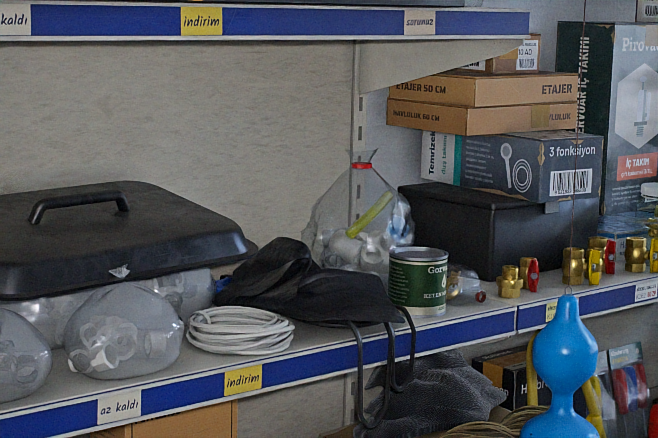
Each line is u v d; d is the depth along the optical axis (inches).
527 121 85.47
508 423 82.37
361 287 70.79
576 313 71.34
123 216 65.81
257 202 80.63
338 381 87.57
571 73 88.30
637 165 98.18
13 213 64.04
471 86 81.74
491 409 88.72
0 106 68.18
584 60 96.04
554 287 81.31
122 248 61.30
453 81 82.84
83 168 72.05
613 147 95.76
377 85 83.30
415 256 73.38
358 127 86.14
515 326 76.70
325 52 82.49
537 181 81.75
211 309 67.84
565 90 87.79
